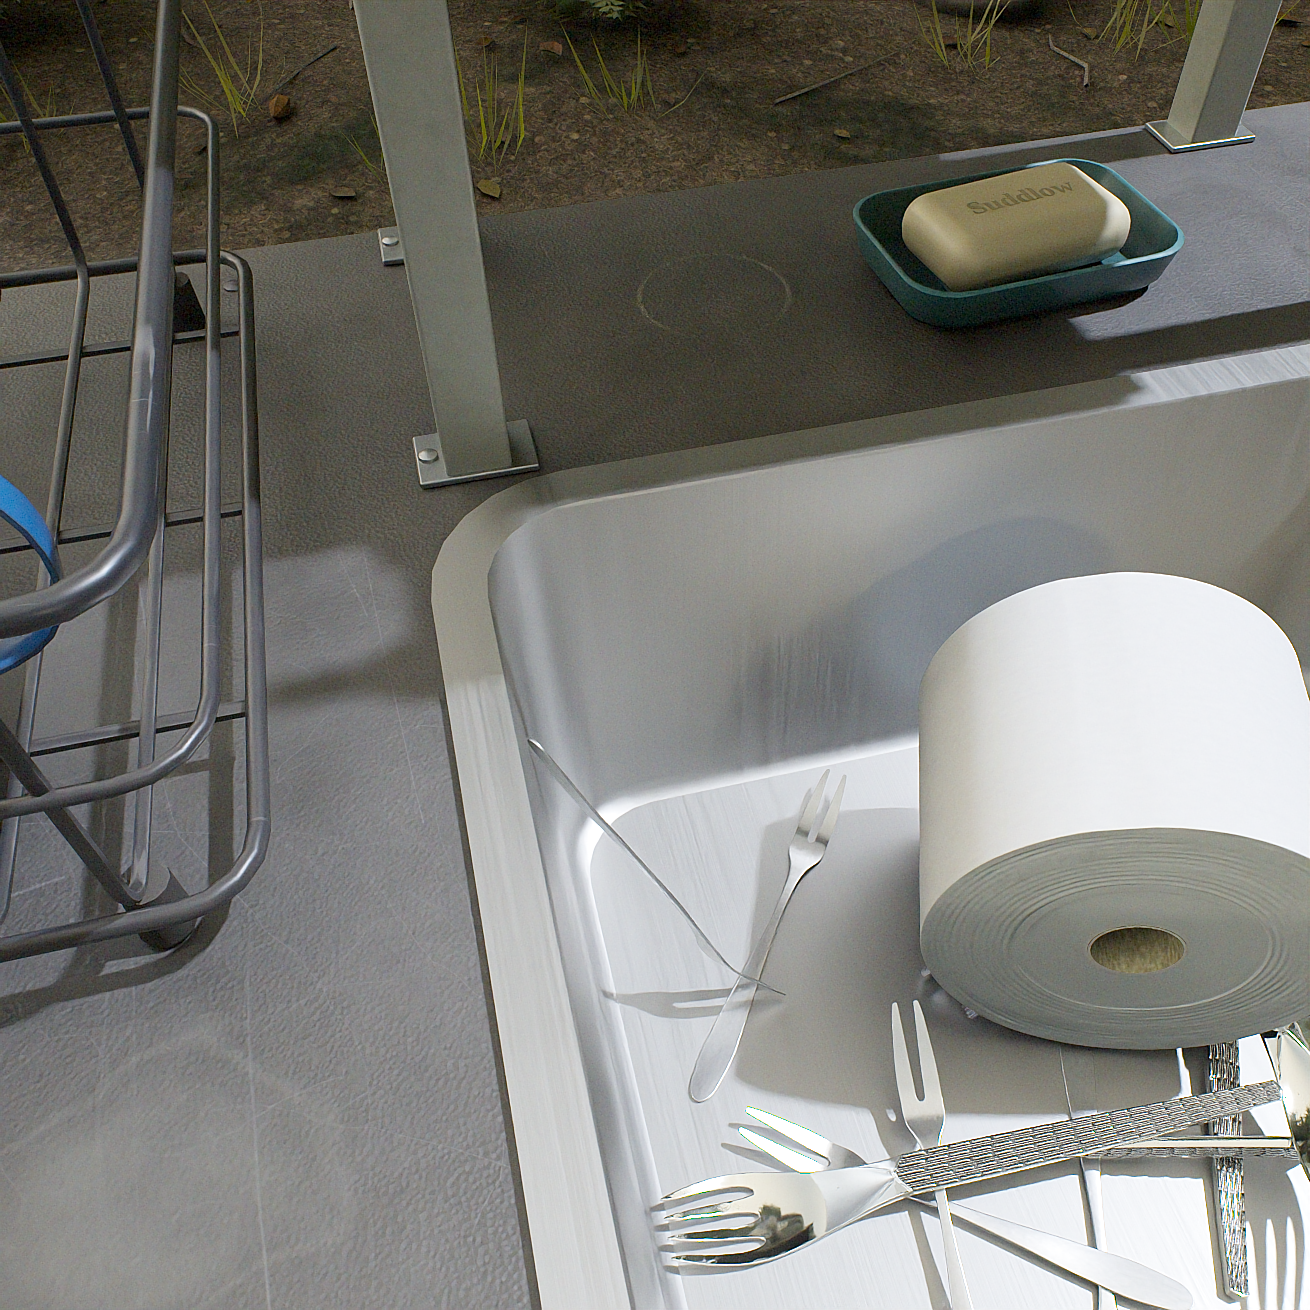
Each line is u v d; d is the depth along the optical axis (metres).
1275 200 0.510
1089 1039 0.410
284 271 0.489
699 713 0.469
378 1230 0.248
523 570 0.392
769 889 0.461
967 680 0.396
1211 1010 0.386
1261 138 0.546
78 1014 0.280
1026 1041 0.420
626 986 0.436
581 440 0.415
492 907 0.293
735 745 0.487
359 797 0.319
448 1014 0.279
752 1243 0.379
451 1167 0.256
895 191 0.483
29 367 0.448
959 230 0.445
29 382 0.442
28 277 0.445
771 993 0.433
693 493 0.397
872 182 0.527
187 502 0.397
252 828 0.284
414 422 0.423
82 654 0.354
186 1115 0.265
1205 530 0.465
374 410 0.428
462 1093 0.266
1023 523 0.441
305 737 0.332
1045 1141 0.379
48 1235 0.249
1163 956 0.375
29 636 0.296
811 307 0.465
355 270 0.488
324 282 0.483
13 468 0.410
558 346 0.451
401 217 0.332
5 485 0.271
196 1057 0.273
